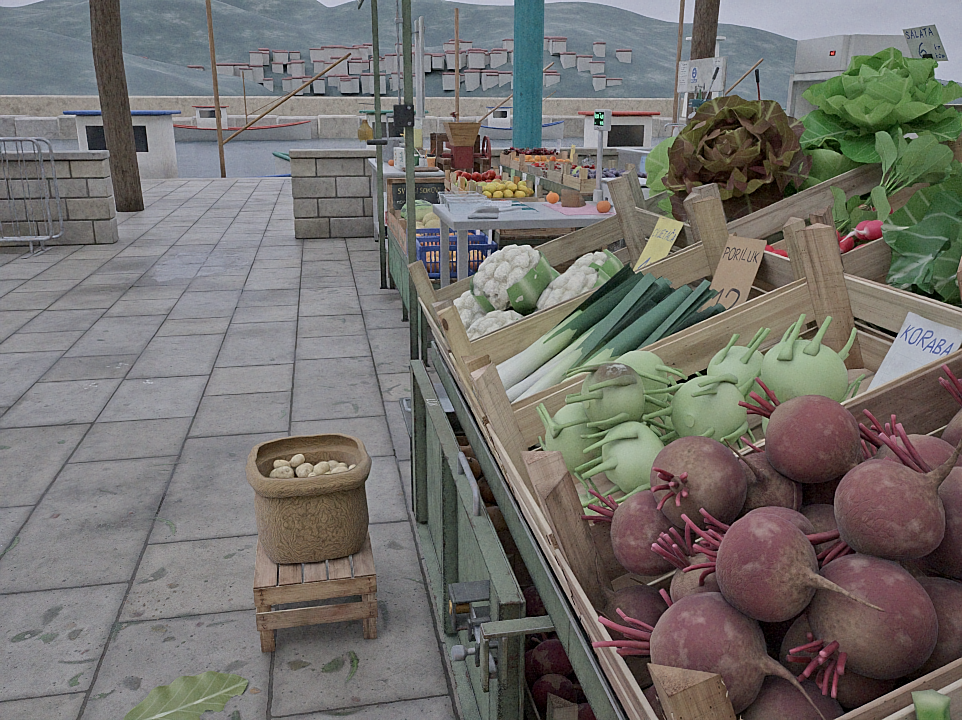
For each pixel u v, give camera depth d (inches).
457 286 69.02
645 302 48.32
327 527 80.83
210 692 74.71
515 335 53.94
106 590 91.21
